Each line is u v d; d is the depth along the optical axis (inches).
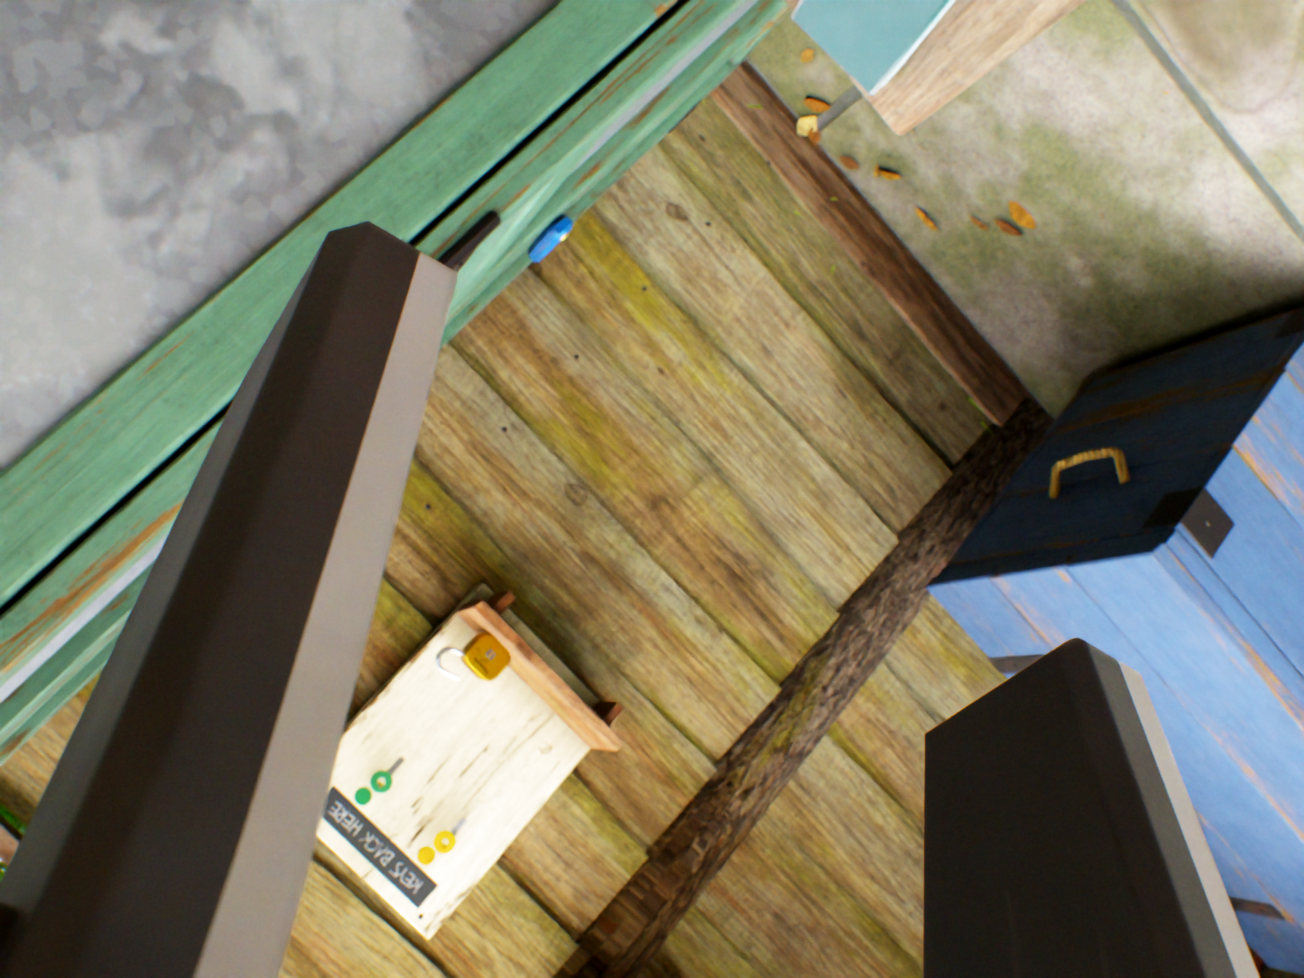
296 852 2.05
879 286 86.25
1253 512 59.79
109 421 24.30
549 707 72.26
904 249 86.84
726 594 79.49
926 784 4.65
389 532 2.68
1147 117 66.23
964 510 85.50
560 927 72.42
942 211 81.45
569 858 73.37
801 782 79.51
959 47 26.51
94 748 2.26
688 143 82.95
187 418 24.83
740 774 77.06
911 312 86.76
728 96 83.71
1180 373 70.52
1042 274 79.49
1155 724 4.28
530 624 74.35
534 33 28.78
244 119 26.43
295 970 67.13
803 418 83.35
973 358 88.16
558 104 28.85
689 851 75.12
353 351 3.01
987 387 88.26
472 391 74.95
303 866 2.04
